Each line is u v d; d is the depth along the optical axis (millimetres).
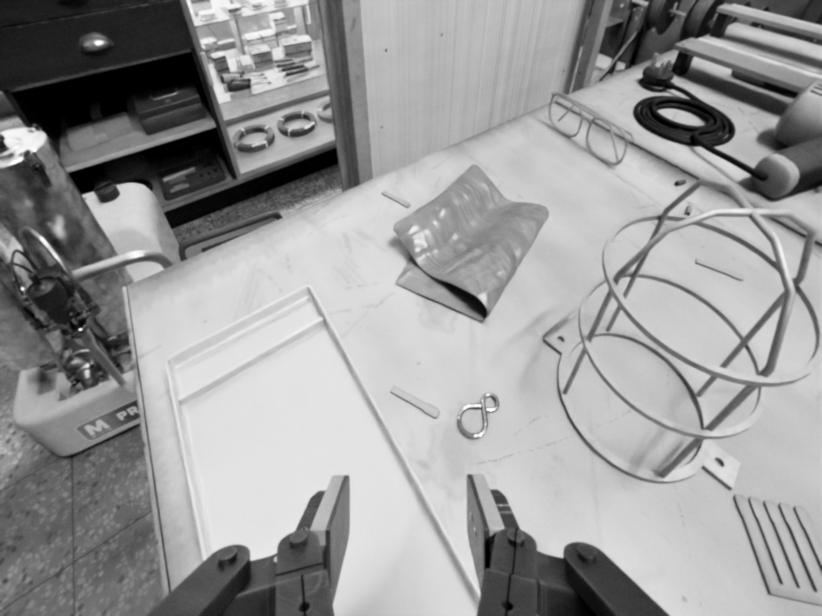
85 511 1040
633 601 87
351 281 402
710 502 268
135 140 1553
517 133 598
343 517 138
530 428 302
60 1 1196
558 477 279
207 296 390
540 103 965
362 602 230
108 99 1731
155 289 396
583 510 265
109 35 1300
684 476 275
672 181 514
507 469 282
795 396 318
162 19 1359
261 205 1895
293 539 107
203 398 314
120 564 964
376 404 298
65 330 830
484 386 325
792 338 354
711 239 440
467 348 349
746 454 288
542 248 432
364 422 300
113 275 984
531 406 313
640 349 347
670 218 278
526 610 78
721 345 350
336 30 584
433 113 778
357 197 495
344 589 234
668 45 2541
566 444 294
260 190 1943
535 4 791
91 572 954
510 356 343
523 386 325
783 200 486
